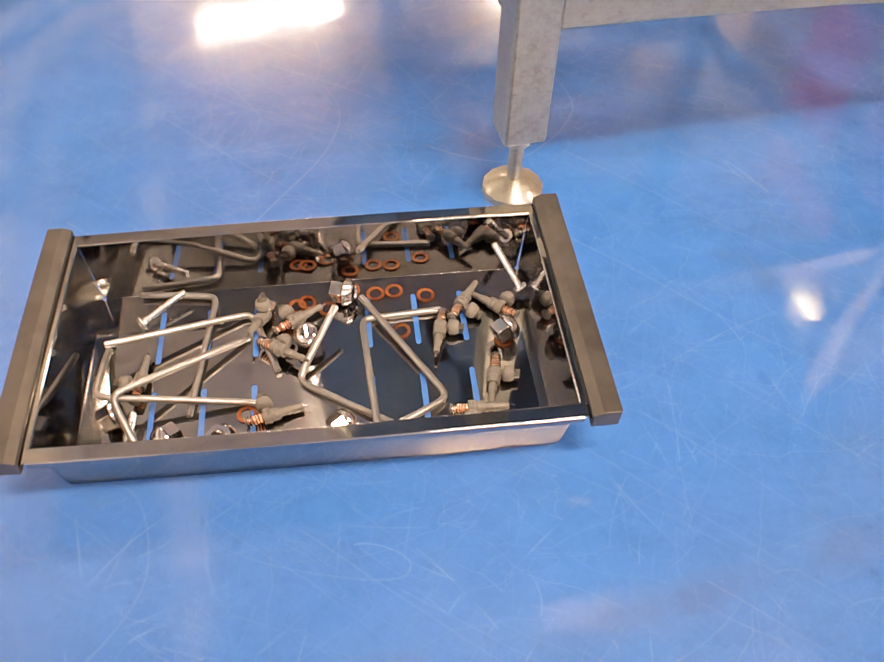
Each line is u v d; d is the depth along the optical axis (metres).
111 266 0.655
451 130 0.840
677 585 0.530
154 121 0.842
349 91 0.882
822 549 0.547
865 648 0.501
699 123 0.862
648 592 0.526
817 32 1.004
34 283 0.598
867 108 0.896
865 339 0.671
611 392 0.547
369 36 0.957
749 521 0.561
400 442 0.566
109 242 0.639
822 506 0.568
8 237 0.727
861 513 0.565
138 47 0.937
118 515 0.552
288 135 0.829
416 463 0.586
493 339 0.660
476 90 0.888
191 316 0.669
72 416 0.586
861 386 0.639
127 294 0.679
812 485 0.580
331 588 0.524
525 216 0.672
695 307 0.690
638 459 0.592
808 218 0.768
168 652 0.493
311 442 0.525
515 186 0.760
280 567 0.532
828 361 0.655
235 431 0.583
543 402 0.622
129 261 0.654
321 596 0.520
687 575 0.534
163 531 0.546
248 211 0.754
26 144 0.816
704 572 0.536
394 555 0.540
